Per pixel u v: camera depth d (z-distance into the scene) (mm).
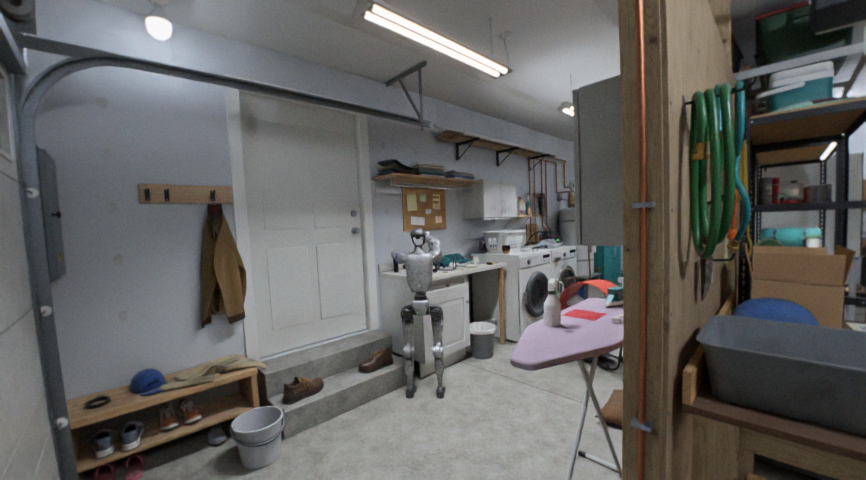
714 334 961
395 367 2763
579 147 974
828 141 2022
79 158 1840
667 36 739
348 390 2446
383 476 1782
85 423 1623
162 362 2127
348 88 2994
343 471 1831
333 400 2365
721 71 1410
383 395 2664
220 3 1973
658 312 798
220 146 2325
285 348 2718
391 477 1772
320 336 2922
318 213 2881
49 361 1466
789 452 726
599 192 939
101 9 1872
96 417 1652
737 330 997
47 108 1743
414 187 3229
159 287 2110
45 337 1457
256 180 2540
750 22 2374
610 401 2261
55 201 1662
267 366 2449
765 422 719
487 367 3101
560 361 1099
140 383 1880
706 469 813
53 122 1762
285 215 2691
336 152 2981
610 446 1604
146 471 1865
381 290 3255
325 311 2944
